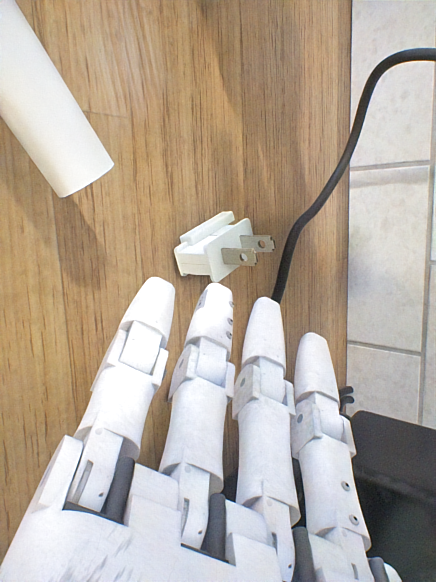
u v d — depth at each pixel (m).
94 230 0.189
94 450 0.085
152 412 0.224
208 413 0.109
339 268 0.379
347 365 0.407
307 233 0.331
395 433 0.289
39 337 0.174
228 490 0.250
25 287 0.168
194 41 0.224
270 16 0.271
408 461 0.261
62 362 0.182
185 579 0.069
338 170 0.324
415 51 0.265
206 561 0.074
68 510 0.071
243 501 0.100
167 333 0.125
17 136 0.129
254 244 0.221
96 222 0.189
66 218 0.178
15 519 0.173
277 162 0.292
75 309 0.185
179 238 0.228
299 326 0.334
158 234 0.217
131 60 0.195
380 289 0.376
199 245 0.221
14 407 0.168
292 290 0.321
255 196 0.276
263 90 0.273
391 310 0.373
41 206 0.170
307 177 0.323
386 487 0.249
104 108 0.187
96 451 0.086
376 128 0.356
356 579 0.094
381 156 0.357
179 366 0.126
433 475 0.248
